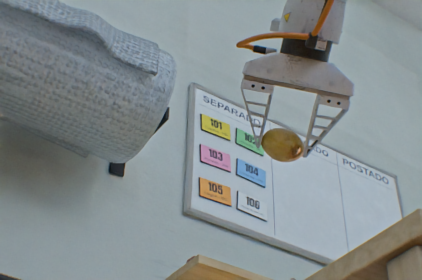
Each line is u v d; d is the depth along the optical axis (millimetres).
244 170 1567
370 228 1711
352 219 1692
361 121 2011
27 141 1297
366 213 1738
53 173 1288
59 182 1284
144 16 1728
